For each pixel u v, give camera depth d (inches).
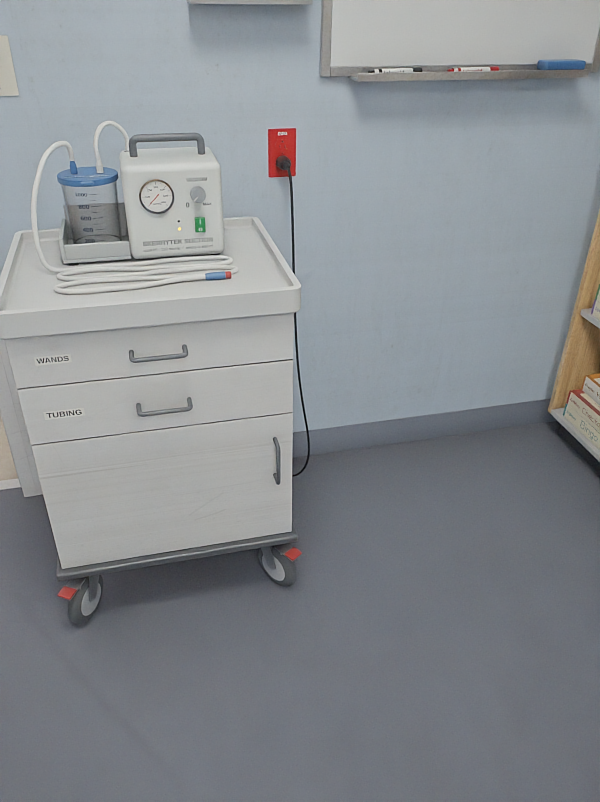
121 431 52.97
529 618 64.06
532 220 75.29
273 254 55.96
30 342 47.27
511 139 69.58
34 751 52.50
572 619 64.03
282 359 53.03
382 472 82.72
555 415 86.17
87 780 50.67
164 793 49.93
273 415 55.78
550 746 53.37
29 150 59.26
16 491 78.82
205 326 49.89
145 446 54.27
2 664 59.07
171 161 52.80
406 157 67.89
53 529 56.47
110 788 50.19
